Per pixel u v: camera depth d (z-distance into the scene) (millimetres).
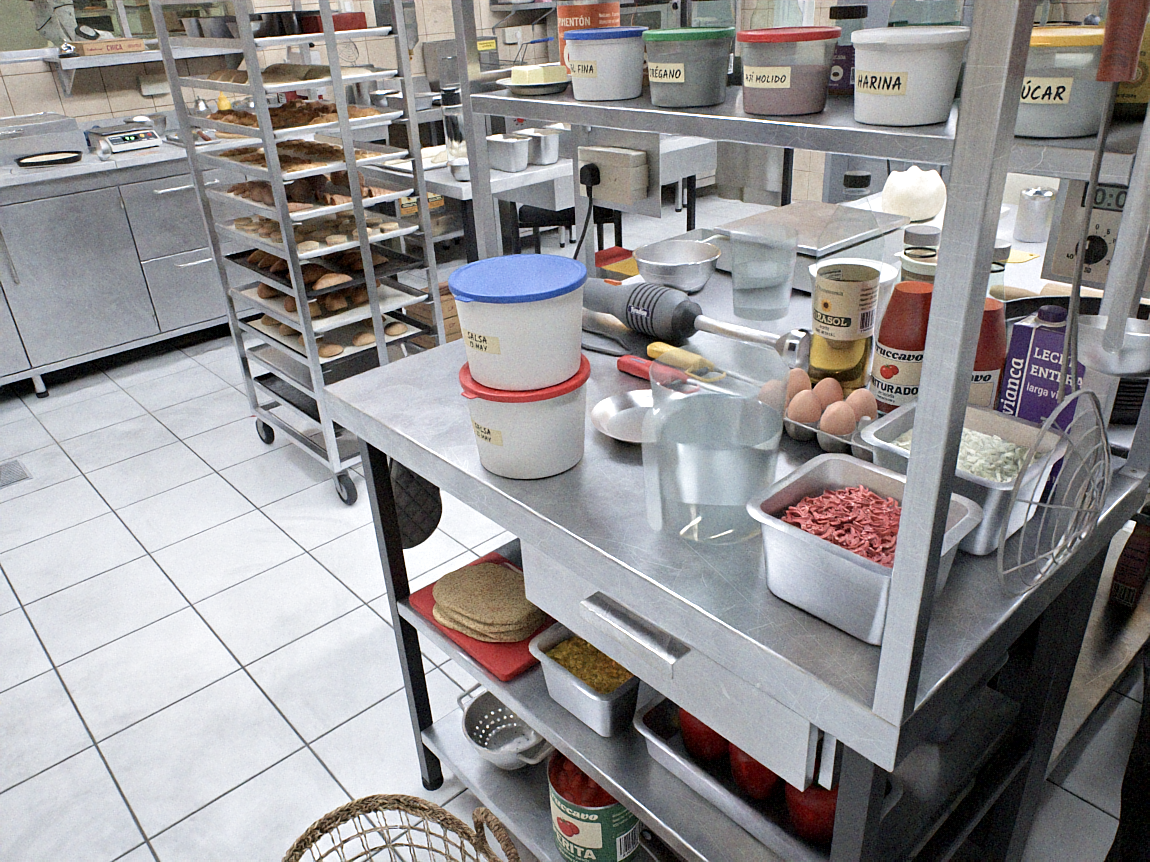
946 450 591
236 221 2799
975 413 983
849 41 5432
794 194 6005
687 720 1163
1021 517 920
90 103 4014
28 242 3417
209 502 2843
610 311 1534
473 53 1351
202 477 2998
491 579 1492
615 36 1159
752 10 5756
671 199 6275
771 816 1114
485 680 1375
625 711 1235
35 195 3381
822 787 1046
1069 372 944
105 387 3743
